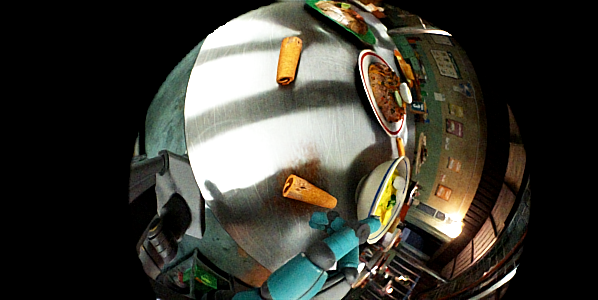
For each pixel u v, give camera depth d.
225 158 0.068
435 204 2.165
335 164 0.157
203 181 0.057
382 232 0.229
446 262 1.885
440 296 0.151
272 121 0.084
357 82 0.113
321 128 0.120
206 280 0.354
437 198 2.066
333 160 0.151
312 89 0.088
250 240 0.112
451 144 1.218
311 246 0.054
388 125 0.180
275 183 0.113
